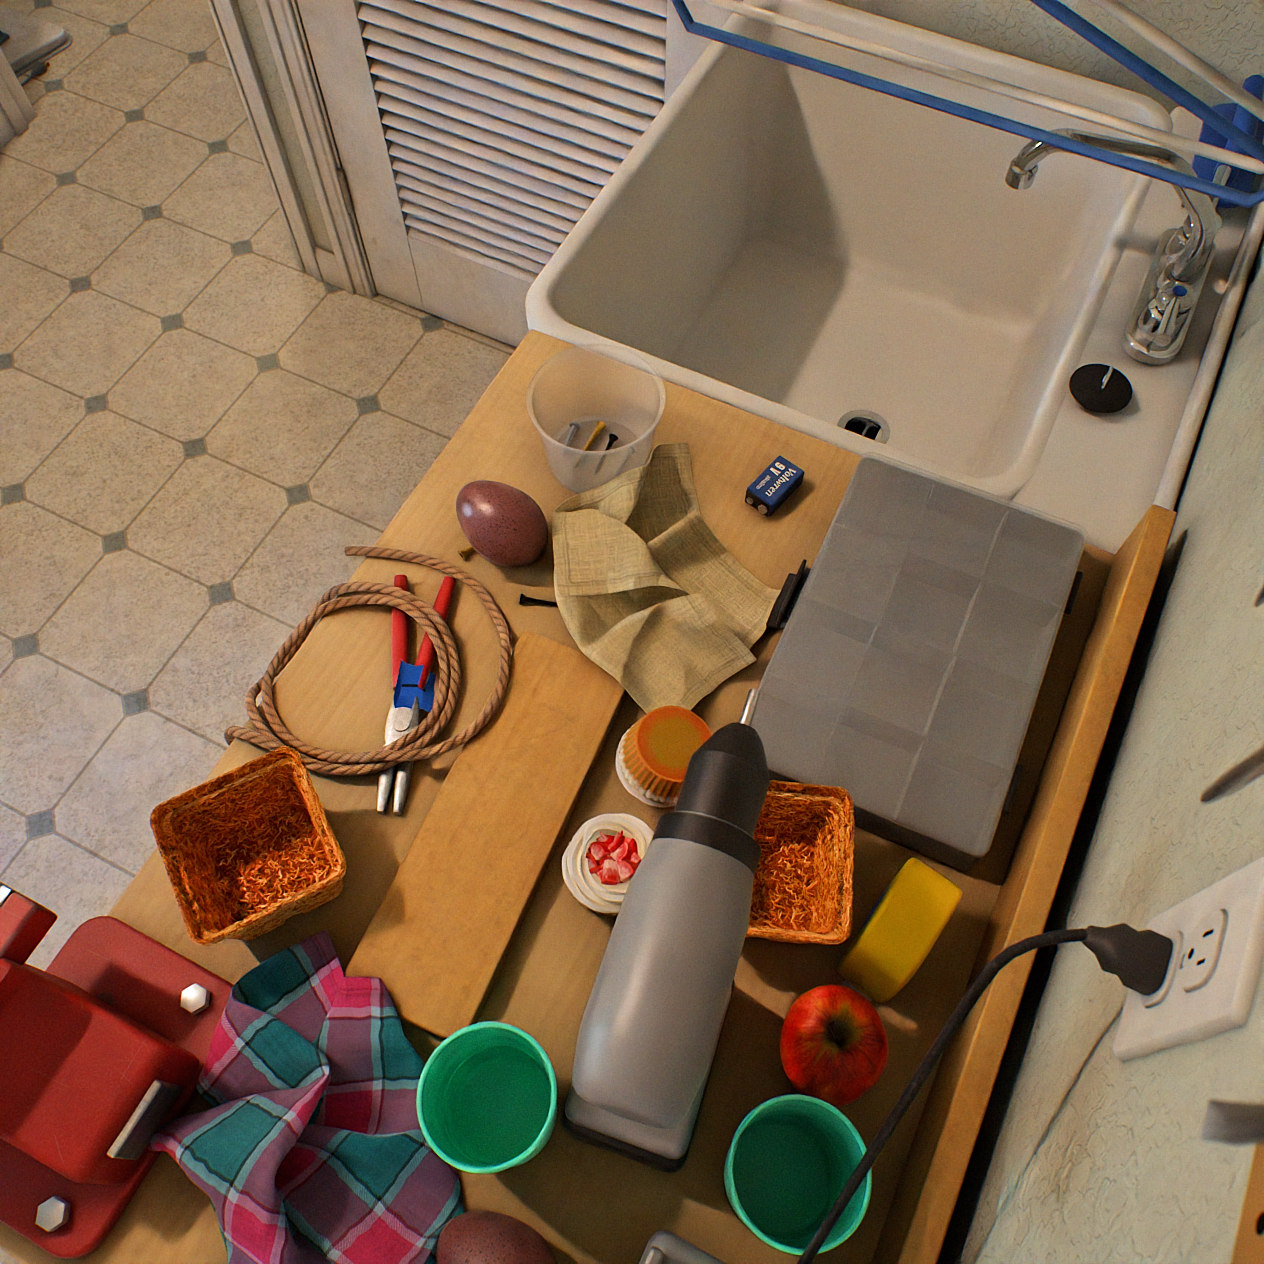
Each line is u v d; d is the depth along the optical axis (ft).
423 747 2.543
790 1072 2.134
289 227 6.920
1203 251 3.128
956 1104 2.014
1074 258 4.260
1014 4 3.868
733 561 2.819
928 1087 2.241
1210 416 2.997
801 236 4.818
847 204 4.595
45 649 5.944
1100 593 2.788
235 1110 2.114
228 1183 1.973
